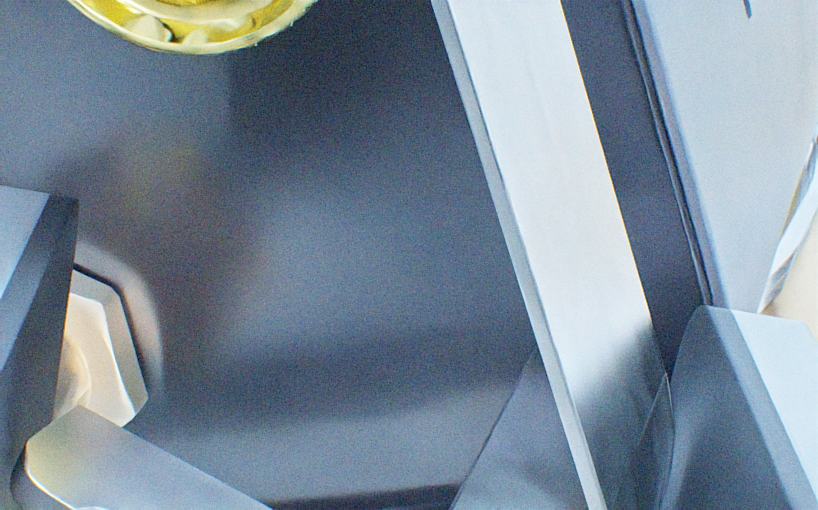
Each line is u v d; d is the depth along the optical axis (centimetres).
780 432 10.5
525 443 12.5
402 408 14.5
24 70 14.3
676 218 13.1
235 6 11.2
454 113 13.3
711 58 13.4
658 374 11.6
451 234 13.7
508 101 9.8
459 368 14.2
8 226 11.1
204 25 11.3
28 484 10.3
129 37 11.3
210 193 14.2
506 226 9.7
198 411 15.1
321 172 13.8
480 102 9.5
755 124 14.3
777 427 10.5
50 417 12.6
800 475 10.0
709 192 12.7
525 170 9.9
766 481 10.2
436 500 14.8
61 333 12.3
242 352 14.8
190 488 10.7
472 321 14.0
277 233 14.2
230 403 15.0
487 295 13.9
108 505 10.3
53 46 14.1
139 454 10.8
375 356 14.4
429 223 13.7
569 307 10.2
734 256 13.1
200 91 13.9
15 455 10.7
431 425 14.5
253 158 14.0
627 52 12.7
